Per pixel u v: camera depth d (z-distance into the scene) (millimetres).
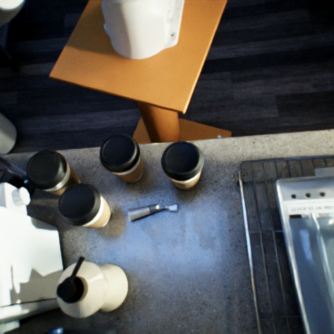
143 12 634
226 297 495
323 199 495
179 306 498
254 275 474
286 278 494
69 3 2017
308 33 1727
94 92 1761
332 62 1648
